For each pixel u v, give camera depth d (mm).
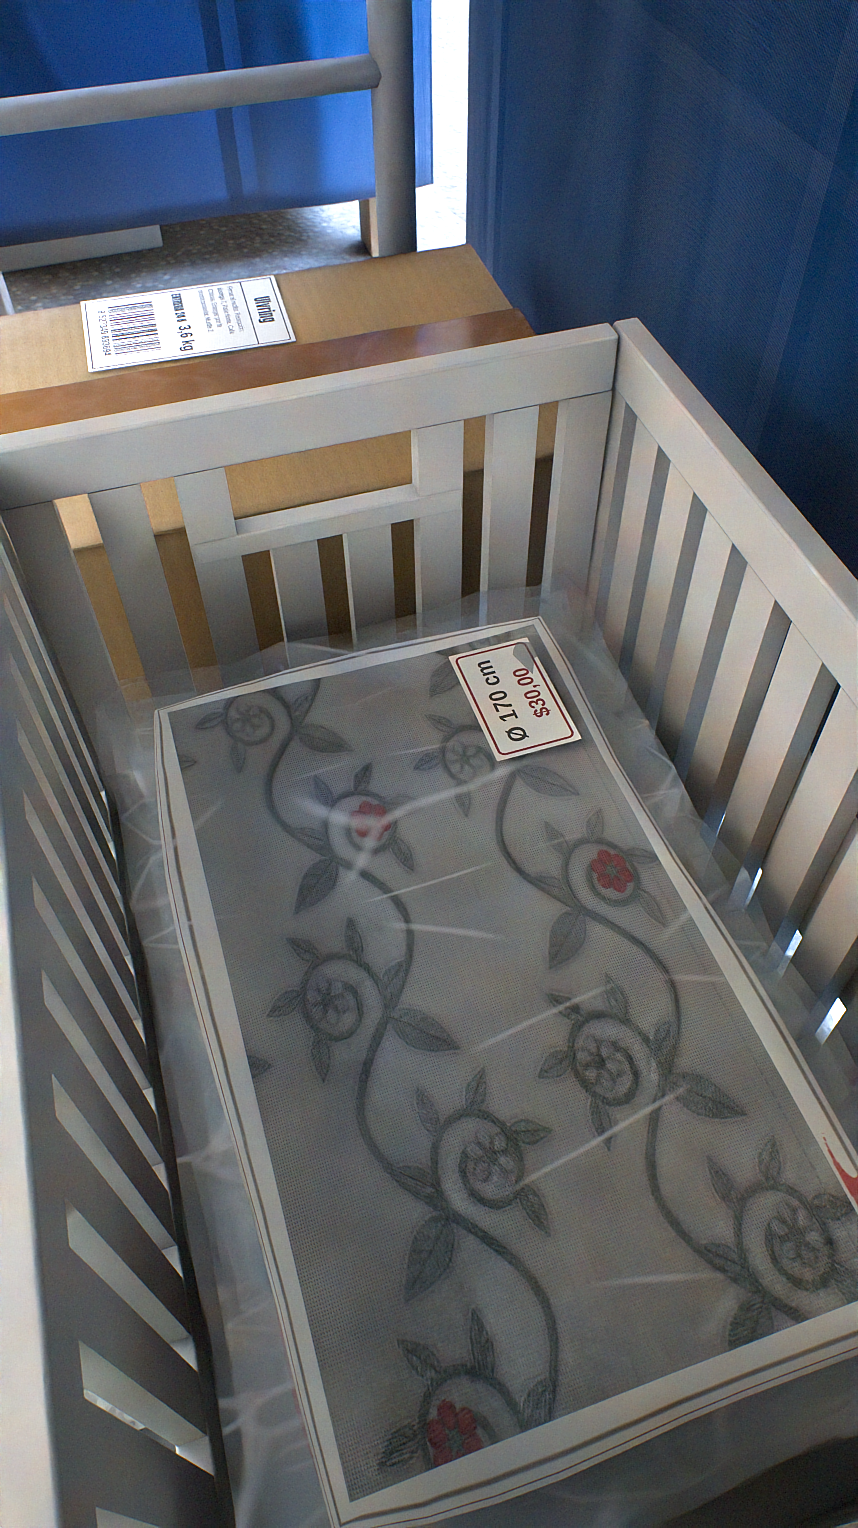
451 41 1297
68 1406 213
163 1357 323
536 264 713
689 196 505
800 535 358
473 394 436
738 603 403
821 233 419
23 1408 203
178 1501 294
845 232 405
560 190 648
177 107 593
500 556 510
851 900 377
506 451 465
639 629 498
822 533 466
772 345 468
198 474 426
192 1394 355
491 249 790
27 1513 193
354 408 424
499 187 745
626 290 593
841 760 361
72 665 479
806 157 416
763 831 437
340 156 869
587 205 616
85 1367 255
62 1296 228
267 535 457
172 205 867
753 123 443
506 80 688
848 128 390
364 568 490
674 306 543
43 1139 245
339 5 790
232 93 594
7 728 325
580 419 464
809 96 406
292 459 536
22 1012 256
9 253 943
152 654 489
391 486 523
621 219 579
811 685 368
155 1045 475
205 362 589
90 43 769
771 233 449
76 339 608
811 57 399
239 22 784
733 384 506
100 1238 283
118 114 587
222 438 416
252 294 634
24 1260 219
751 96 440
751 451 506
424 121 875
